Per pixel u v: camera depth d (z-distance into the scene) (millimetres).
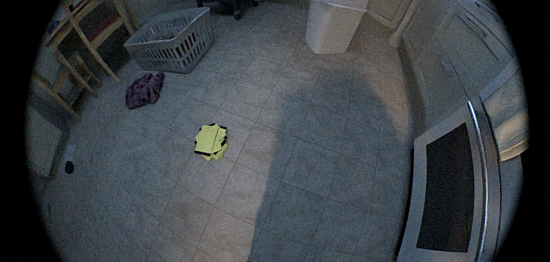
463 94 326
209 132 623
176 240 460
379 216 534
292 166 623
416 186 488
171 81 797
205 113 710
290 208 553
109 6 698
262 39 977
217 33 1015
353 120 729
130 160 581
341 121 722
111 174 533
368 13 1011
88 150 563
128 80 814
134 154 596
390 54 1047
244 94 763
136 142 624
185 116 699
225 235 495
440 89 488
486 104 169
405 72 944
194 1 1429
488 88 177
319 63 891
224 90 771
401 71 959
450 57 398
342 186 593
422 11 608
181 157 613
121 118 678
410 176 608
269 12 1192
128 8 660
